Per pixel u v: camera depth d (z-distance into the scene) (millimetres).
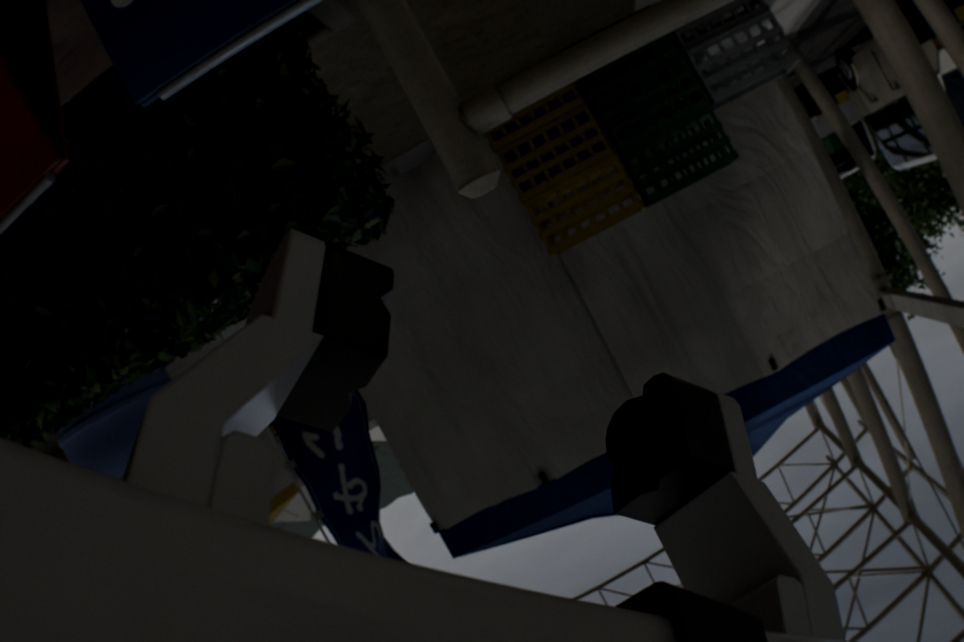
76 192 1221
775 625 102
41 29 456
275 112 1154
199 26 407
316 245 103
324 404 104
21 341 1292
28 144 424
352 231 1249
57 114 439
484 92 1075
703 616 83
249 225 1199
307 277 99
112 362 1247
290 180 1136
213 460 76
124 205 1230
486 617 71
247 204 1172
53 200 1230
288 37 1281
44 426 1525
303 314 95
